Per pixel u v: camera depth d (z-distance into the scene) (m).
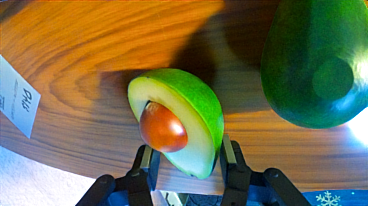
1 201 0.423
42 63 0.208
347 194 0.747
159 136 0.130
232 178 0.115
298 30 0.089
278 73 0.100
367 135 0.141
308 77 0.087
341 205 0.716
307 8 0.086
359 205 0.682
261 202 0.117
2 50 0.220
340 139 0.151
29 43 0.199
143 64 0.171
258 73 0.147
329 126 0.099
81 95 0.213
